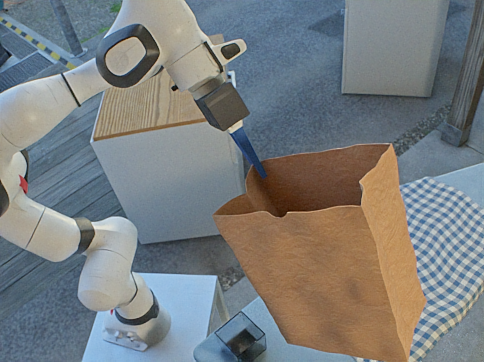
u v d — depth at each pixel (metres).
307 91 3.020
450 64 2.957
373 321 0.678
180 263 2.344
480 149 2.420
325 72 3.124
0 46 4.310
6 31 5.024
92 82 0.774
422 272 1.065
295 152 2.674
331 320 0.742
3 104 0.700
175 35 0.622
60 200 2.829
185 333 1.269
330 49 3.304
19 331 2.286
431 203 1.181
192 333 1.265
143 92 1.960
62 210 2.769
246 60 3.406
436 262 1.073
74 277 2.427
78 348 2.159
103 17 4.523
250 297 2.140
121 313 1.149
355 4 2.379
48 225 0.917
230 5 4.096
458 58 2.988
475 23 1.864
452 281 1.035
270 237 0.653
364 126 2.705
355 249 0.583
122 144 1.864
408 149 2.523
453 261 1.065
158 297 1.358
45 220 0.915
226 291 2.185
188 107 1.819
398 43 2.513
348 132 2.697
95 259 0.977
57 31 4.562
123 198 2.152
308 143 2.701
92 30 4.362
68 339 2.200
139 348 1.258
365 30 2.503
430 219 1.151
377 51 2.600
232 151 1.910
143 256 2.419
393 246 0.665
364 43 2.579
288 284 0.736
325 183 0.723
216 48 0.644
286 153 2.683
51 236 0.920
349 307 0.687
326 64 3.185
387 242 0.653
